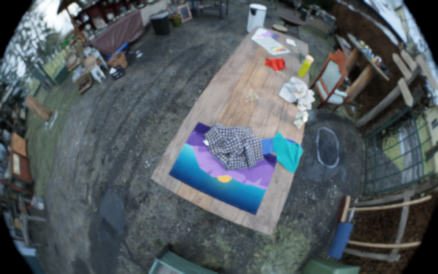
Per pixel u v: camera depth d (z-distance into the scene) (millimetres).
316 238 1092
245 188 669
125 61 2144
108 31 1715
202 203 643
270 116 833
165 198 1338
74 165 1435
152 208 1289
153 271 653
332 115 1741
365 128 1563
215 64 2116
